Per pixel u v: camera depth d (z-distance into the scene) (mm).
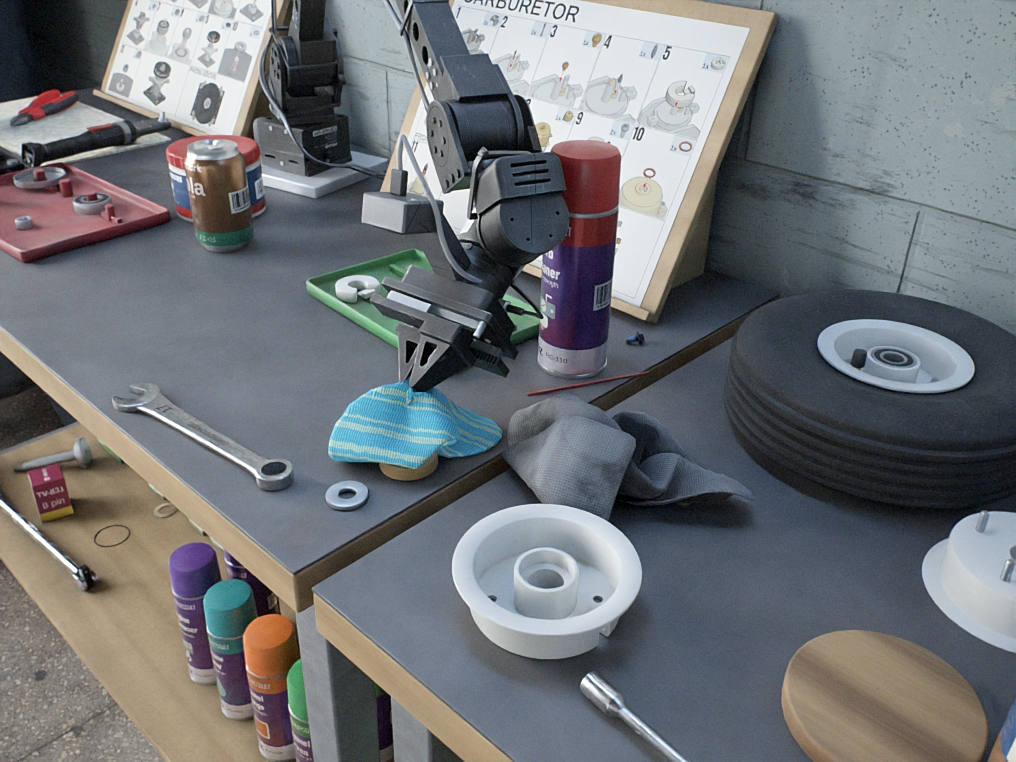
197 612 1288
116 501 1720
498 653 576
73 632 1437
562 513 643
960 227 889
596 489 661
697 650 582
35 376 904
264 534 667
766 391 733
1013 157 835
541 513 643
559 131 1064
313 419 799
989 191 859
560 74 1073
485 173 692
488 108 748
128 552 1600
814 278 1015
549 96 1079
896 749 506
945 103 860
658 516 696
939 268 917
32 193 1257
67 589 1518
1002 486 691
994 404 690
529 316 972
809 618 609
